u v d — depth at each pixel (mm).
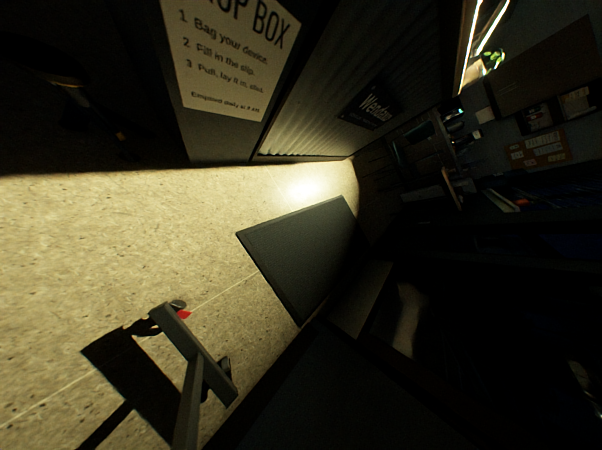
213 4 222
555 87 1622
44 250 379
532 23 1668
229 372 487
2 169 374
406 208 2529
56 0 523
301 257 884
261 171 882
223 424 493
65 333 367
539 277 659
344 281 1078
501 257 802
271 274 736
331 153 1215
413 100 765
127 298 441
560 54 1526
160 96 398
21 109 416
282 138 706
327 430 409
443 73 603
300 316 773
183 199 598
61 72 295
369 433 381
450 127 2313
